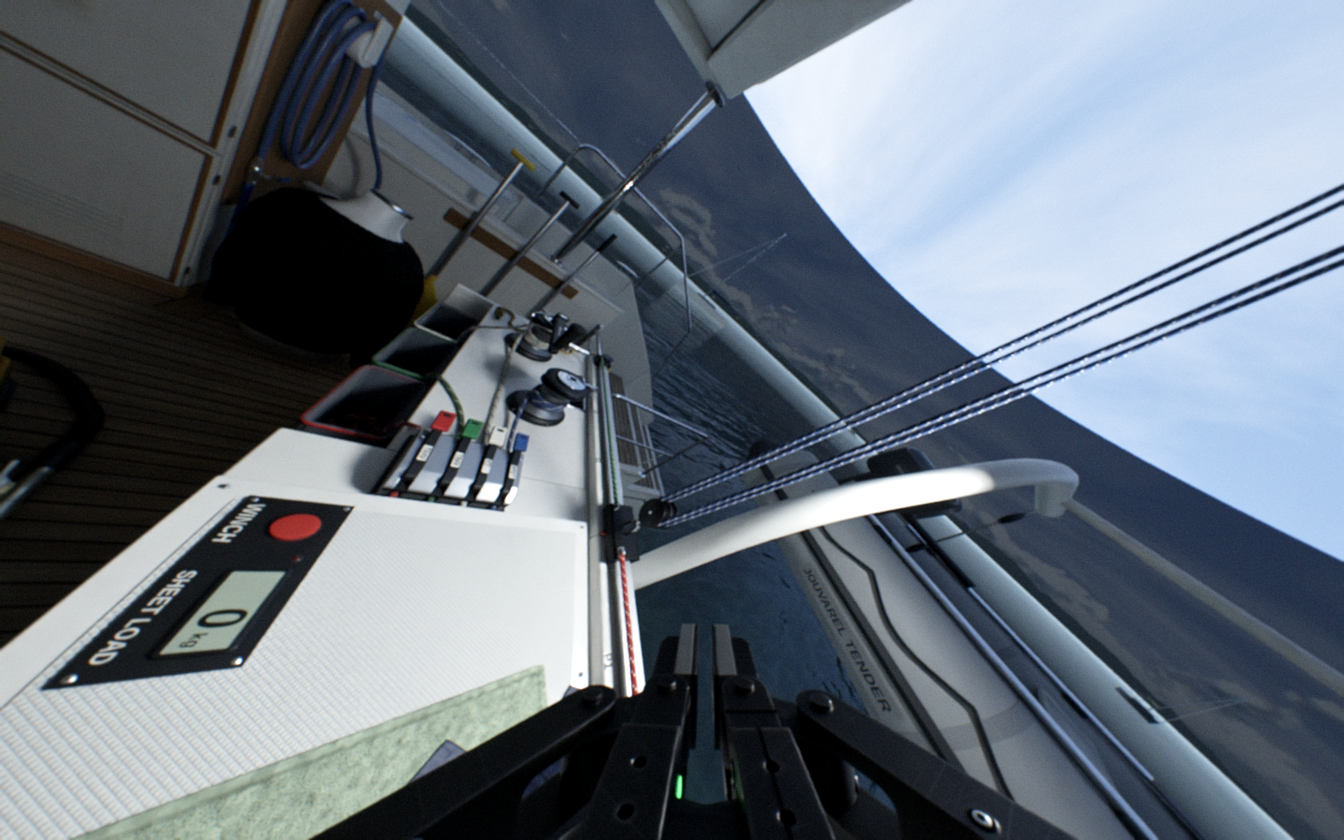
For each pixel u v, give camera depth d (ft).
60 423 2.497
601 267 8.314
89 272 3.303
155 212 3.076
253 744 0.803
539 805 0.225
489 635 1.288
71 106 2.524
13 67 2.346
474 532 1.540
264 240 3.300
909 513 5.238
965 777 0.194
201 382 3.267
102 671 0.740
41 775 0.636
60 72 2.399
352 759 0.872
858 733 0.228
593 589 1.852
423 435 1.692
